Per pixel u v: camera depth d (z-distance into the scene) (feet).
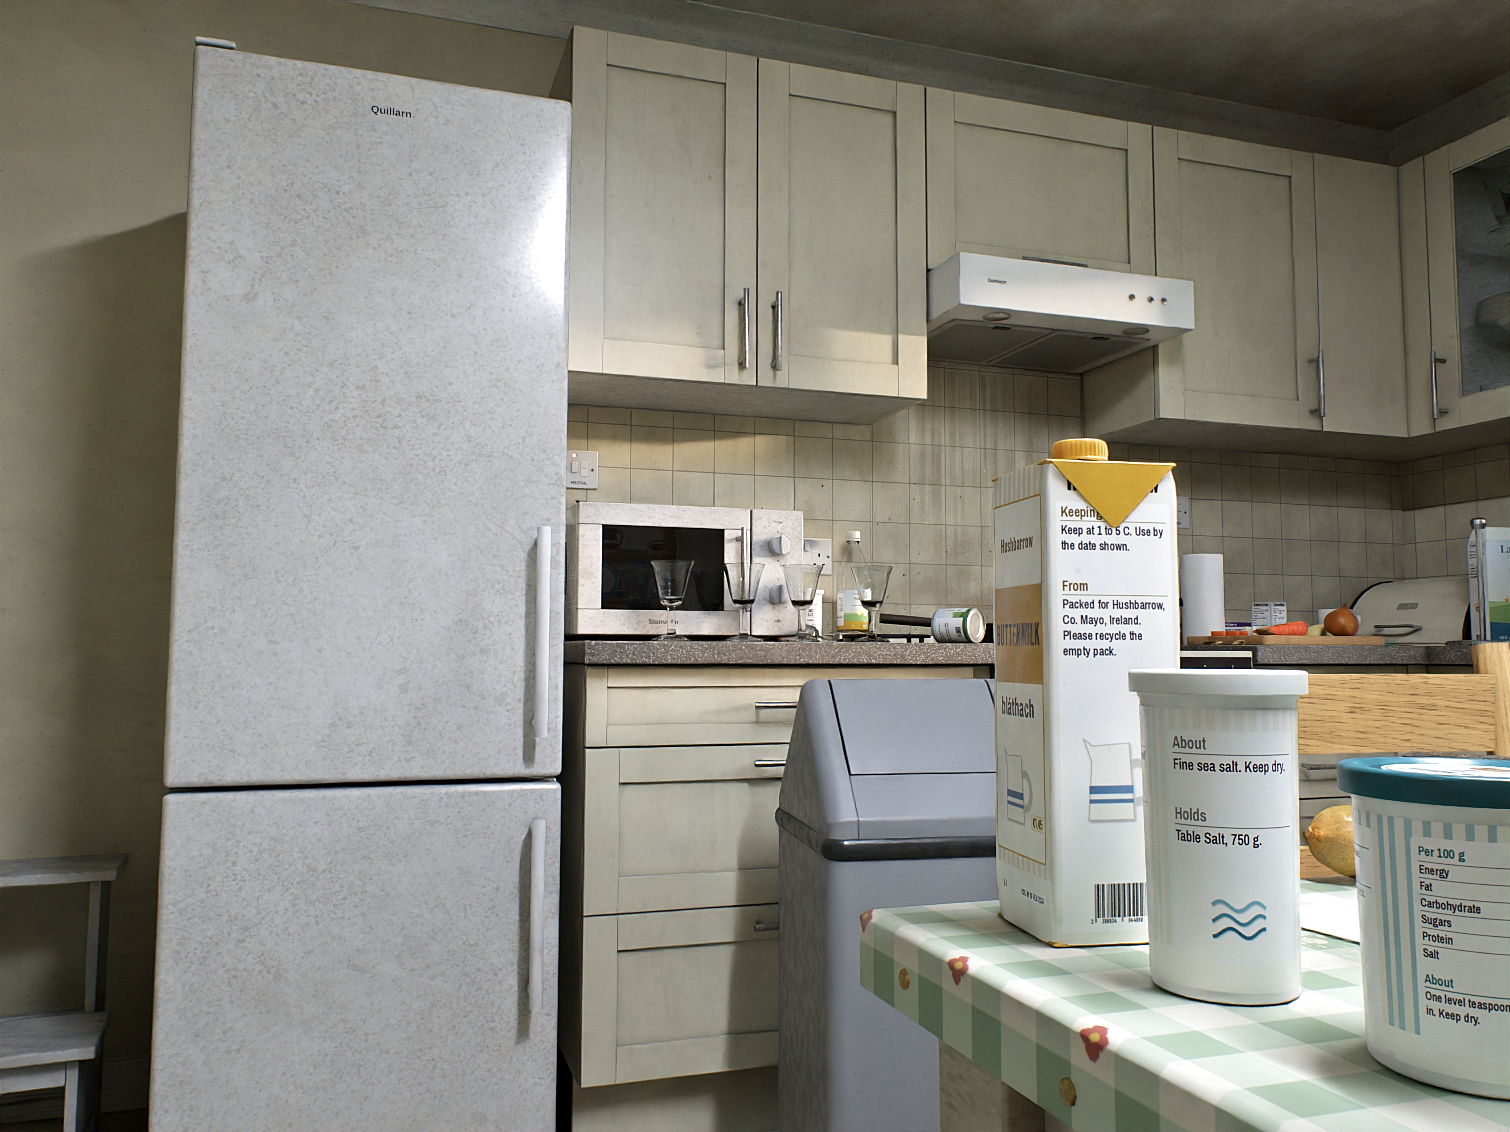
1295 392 9.594
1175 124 10.615
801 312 8.241
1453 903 1.165
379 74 6.320
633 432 8.817
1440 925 1.172
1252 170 9.601
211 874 5.773
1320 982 1.552
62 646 7.540
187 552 5.844
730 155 8.128
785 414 9.041
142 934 7.566
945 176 8.662
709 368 7.965
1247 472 10.617
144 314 7.836
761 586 7.678
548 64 8.849
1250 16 9.102
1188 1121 1.196
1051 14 9.084
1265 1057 1.263
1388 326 9.932
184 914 5.723
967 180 8.750
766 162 8.211
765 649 6.908
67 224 7.728
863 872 5.438
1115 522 1.782
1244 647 8.163
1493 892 1.148
